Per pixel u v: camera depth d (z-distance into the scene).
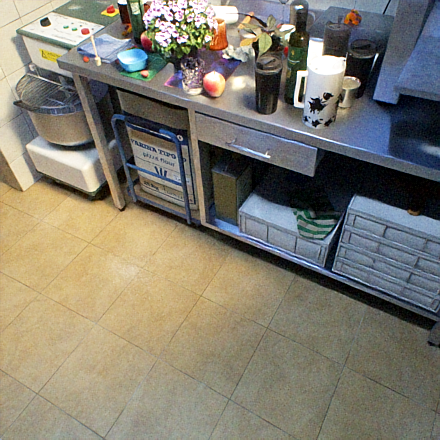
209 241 2.208
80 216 2.365
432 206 1.513
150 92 1.576
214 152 2.156
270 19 1.477
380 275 1.678
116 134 1.952
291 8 1.722
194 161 1.767
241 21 1.883
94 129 1.968
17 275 2.120
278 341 1.829
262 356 1.789
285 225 1.789
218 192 1.891
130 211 2.374
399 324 1.861
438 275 1.536
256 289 2.004
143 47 1.716
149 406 1.678
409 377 1.713
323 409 1.645
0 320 1.960
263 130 1.424
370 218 1.508
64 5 2.206
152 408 1.673
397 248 1.539
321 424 1.611
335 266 1.787
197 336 1.860
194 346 1.830
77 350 1.845
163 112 1.795
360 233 1.580
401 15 1.210
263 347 1.814
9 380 1.776
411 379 1.708
